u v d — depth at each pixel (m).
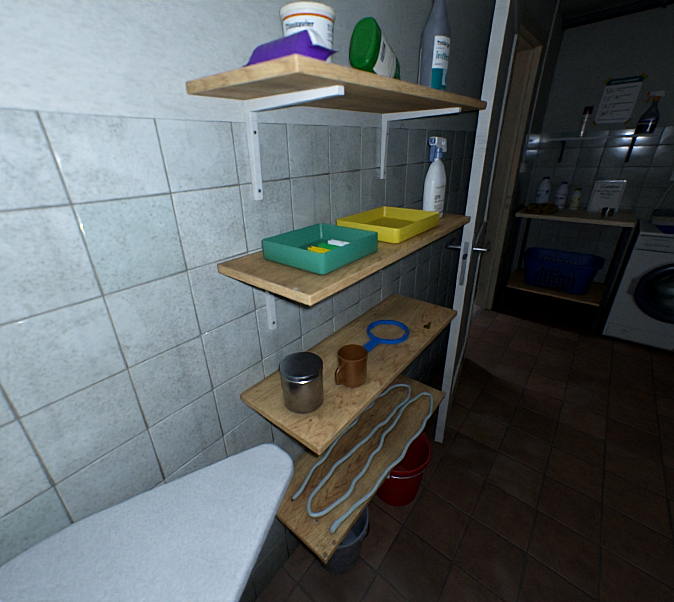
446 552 1.284
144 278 0.612
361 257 0.729
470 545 1.304
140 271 0.603
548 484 1.528
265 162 0.759
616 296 2.504
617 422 1.856
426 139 1.336
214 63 0.618
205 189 0.665
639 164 2.661
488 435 1.784
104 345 0.586
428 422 1.877
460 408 1.970
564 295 2.800
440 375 2.253
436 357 2.142
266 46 0.545
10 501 0.540
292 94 0.594
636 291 2.390
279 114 0.757
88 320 0.557
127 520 0.561
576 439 1.752
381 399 1.404
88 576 0.494
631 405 1.972
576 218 2.520
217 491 0.602
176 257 0.650
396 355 1.011
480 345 2.574
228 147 0.680
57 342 0.532
